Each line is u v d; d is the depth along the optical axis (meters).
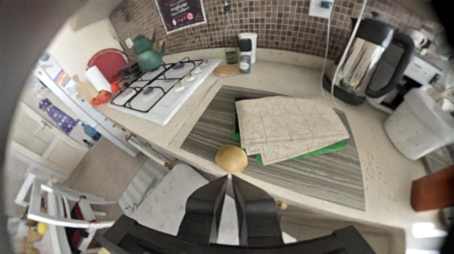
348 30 0.162
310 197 0.132
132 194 1.095
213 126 0.266
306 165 0.161
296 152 0.171
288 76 0.341
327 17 0.179
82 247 0.435
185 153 0.242
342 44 0.211
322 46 0.270
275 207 0.051
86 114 0.744
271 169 0.177
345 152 0.144
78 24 0.348
